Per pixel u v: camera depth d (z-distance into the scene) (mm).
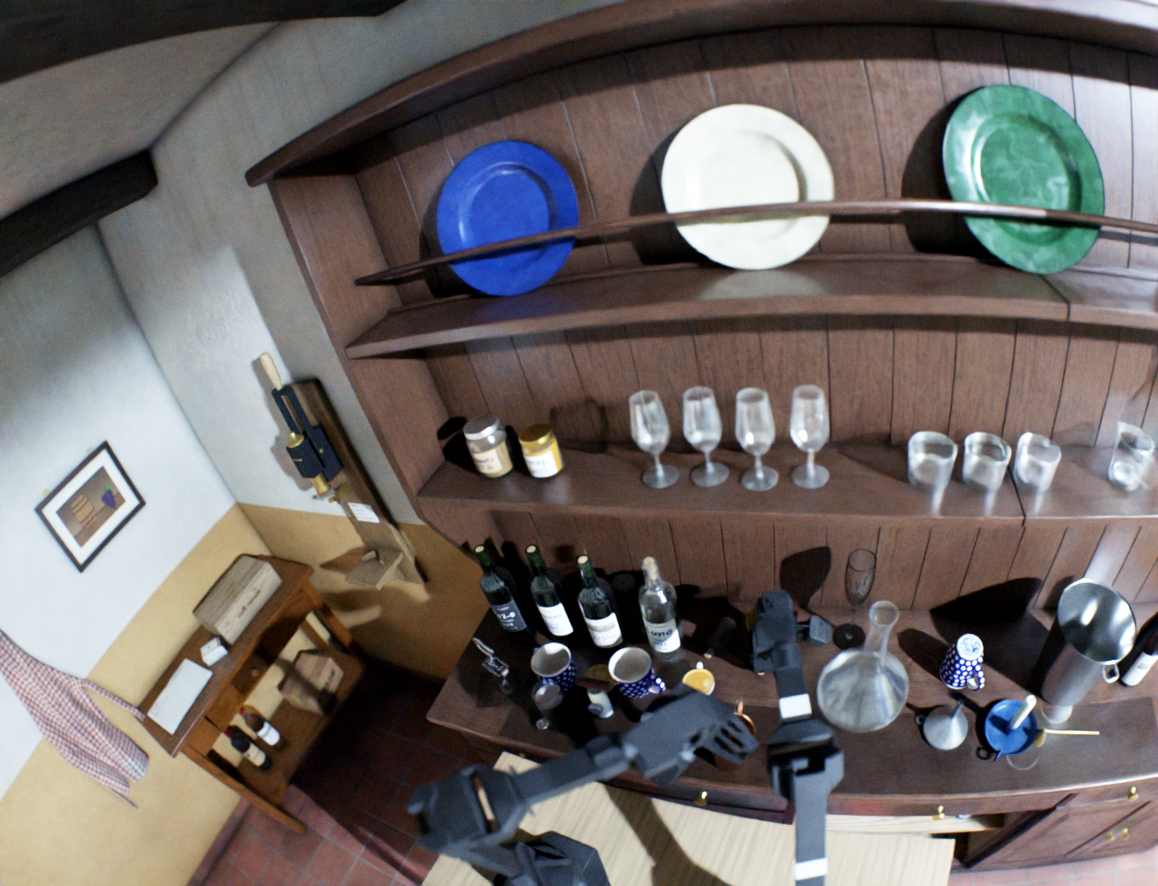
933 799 695
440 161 826
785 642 777
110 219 1281
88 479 1413
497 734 1108
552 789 551
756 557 1123
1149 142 331
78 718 1201
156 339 1575
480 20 664
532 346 1005
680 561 1214
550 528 1305
